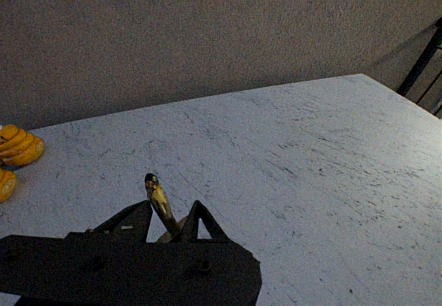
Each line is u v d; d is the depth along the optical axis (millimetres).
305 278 247
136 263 55
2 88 516
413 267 238
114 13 462
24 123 620
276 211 323
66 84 563
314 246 276
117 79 595
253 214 322
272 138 460
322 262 259
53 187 398
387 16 628
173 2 476
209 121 532
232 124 514
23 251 57
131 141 495
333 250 269
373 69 811
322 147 425
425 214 290
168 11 489
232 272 52
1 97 534
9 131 402
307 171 379
